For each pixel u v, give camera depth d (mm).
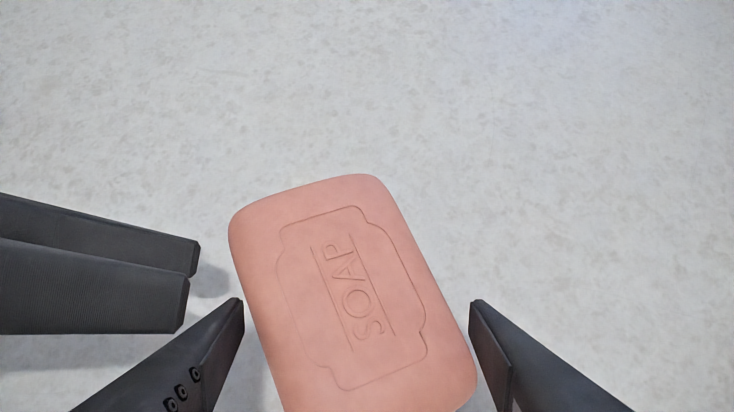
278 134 278
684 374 218
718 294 233
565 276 239
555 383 120
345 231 176
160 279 115
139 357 227
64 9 325
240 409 216
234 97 290
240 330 170
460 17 313
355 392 151
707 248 243
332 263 170
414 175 264
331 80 293
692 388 215
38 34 316
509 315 231
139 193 264
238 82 294
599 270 239
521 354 135
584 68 293
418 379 155
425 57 299
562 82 289
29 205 176
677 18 309
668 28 306
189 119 284
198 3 324
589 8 314
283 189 263
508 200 257
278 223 174
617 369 219
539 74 292
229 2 324
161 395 113
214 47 307
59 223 176
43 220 175
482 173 264
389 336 161
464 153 270
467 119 279
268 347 160
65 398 219
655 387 216
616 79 289
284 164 269
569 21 310
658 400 213
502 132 275
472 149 271
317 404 149
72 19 321
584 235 247
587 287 236
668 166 263
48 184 267
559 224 250
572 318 230
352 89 290
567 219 251
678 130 273
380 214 182
